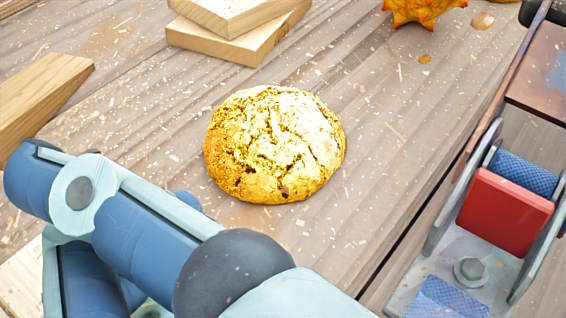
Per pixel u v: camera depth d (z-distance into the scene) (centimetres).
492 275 19.3
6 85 26.2
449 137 25.6
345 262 20.3
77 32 32.9
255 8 29.3
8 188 8.5
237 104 24.2
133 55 30.8
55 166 8.2
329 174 22.8
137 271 7.0
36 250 15.9
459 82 28.9
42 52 31.3
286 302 5.8
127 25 33.4
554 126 26.3
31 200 8.2
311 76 29.2
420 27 33.3
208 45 30.1
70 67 28.2
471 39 32.4
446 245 20.3
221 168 22.2
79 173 7.8
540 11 21.7
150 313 12.6
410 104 27.4
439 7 29.8
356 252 20.6
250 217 21.9
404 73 29.5
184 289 6.4
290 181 21.8
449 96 28.0
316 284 6.3
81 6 35.5
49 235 9.1
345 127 26.1
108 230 7.2
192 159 24.4
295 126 22.8
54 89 26.3
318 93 28.1
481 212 17.8
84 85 28.7
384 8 31.3
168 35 31.0
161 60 30.4
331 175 23.0
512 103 20.6
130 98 27.8
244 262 6.4
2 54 31.2
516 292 17.7
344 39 32.0
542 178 19.3
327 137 22.9
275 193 21.8
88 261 8.4
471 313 17.3
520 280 17.3
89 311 7.1
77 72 27.9
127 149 24.9
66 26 33.5
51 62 28.7
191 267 6.5
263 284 6.1
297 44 31.6
